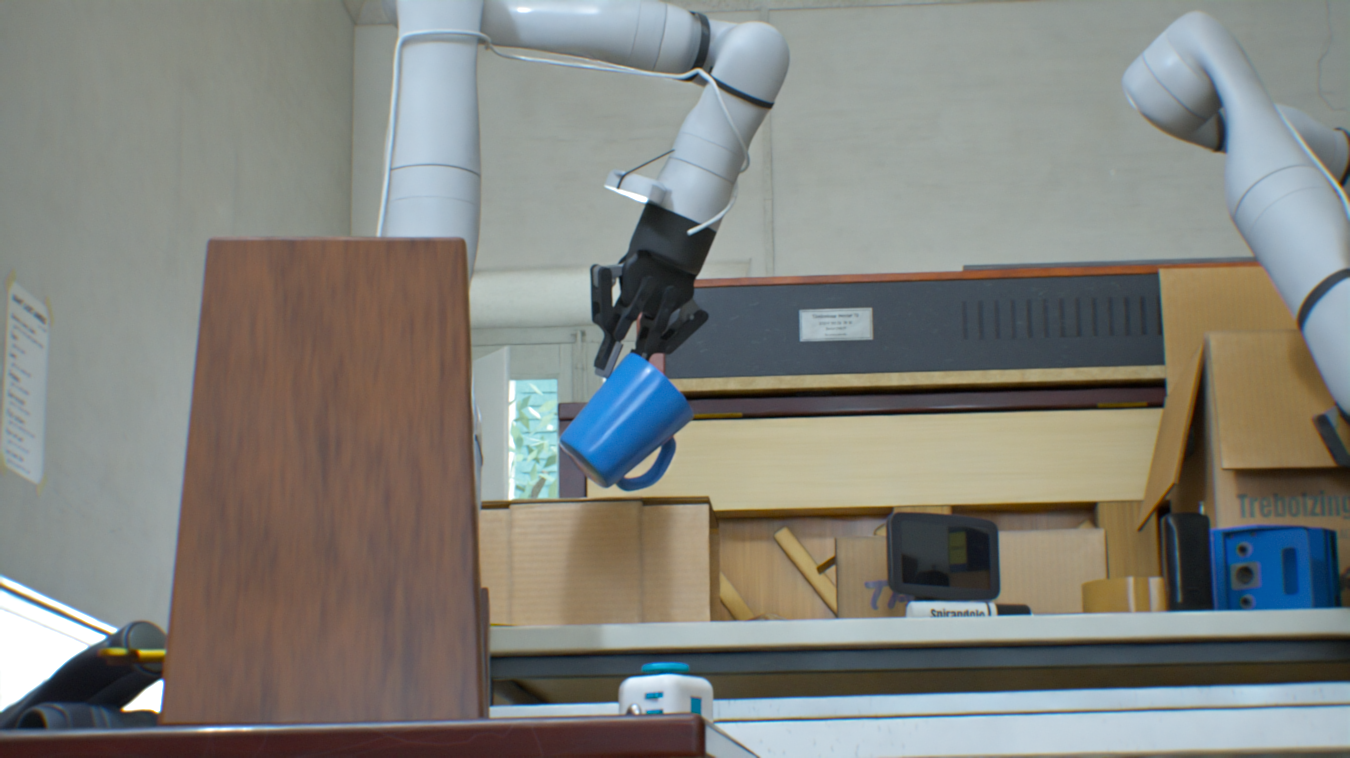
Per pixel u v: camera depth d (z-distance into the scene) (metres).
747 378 3.294
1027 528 3.303
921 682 2.950
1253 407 2.828
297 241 1.149
